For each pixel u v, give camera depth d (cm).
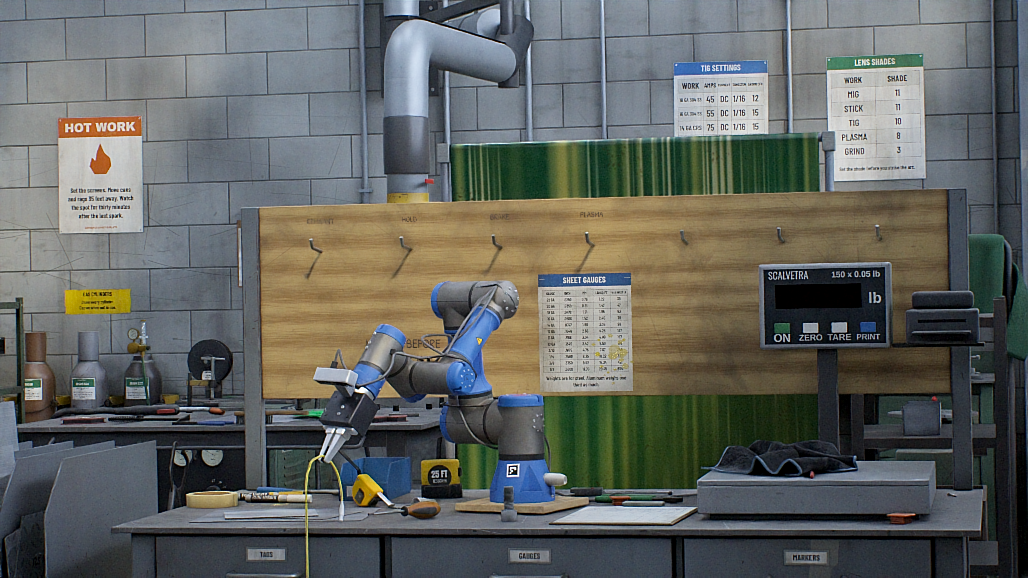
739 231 478.3
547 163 694.5
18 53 1110.6
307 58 1080.2
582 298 485.2
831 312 454.2
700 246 480.0
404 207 493.3
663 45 1044.9
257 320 499.5
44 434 787.5
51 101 1107.1
